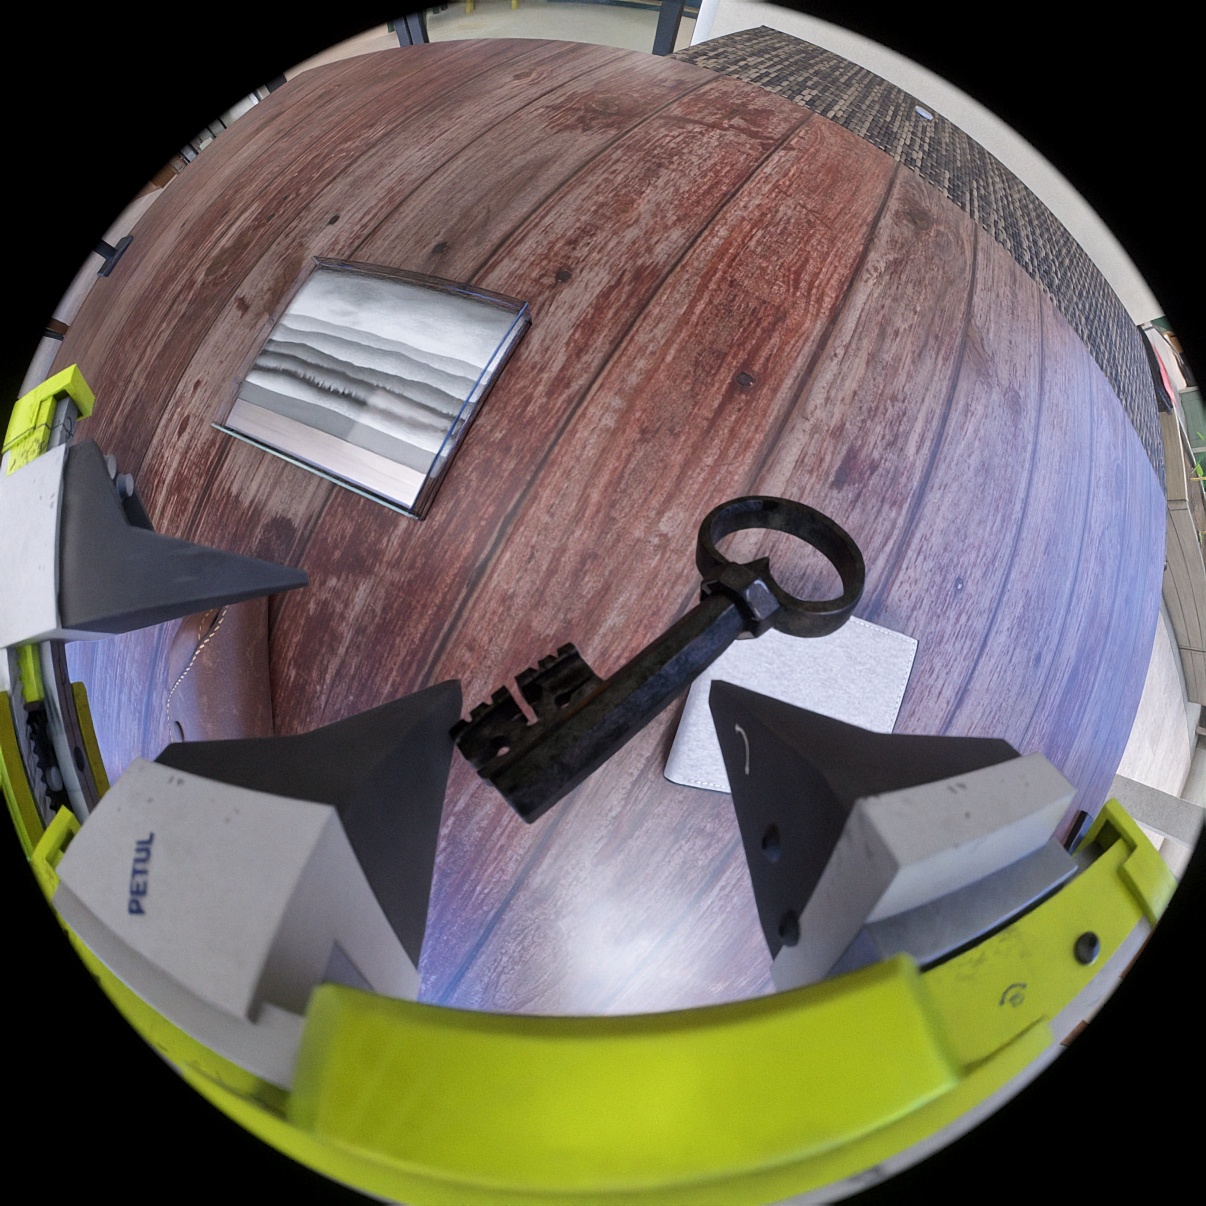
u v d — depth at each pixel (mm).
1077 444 239
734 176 214
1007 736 245
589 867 232
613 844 232
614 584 225
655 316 218
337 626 218
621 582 225
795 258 220
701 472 224
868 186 218
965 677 239
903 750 59
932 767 53
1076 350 236
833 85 313
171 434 203
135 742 211
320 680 219
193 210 180
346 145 192
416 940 58
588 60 196
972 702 241
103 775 68
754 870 73
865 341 225
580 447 220
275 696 218
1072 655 247
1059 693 248
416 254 208
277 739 58
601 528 223
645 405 221
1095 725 255
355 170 197
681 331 219
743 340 221
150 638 210
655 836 233
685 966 240
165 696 212
